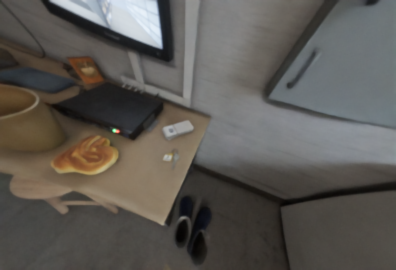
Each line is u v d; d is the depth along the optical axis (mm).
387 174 617
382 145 531
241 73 481
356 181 698
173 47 495
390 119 385
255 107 564
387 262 581
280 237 1019
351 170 656
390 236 585
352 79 341
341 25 289
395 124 392
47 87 611
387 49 301
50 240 845
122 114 520
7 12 662
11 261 803
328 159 648
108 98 566
